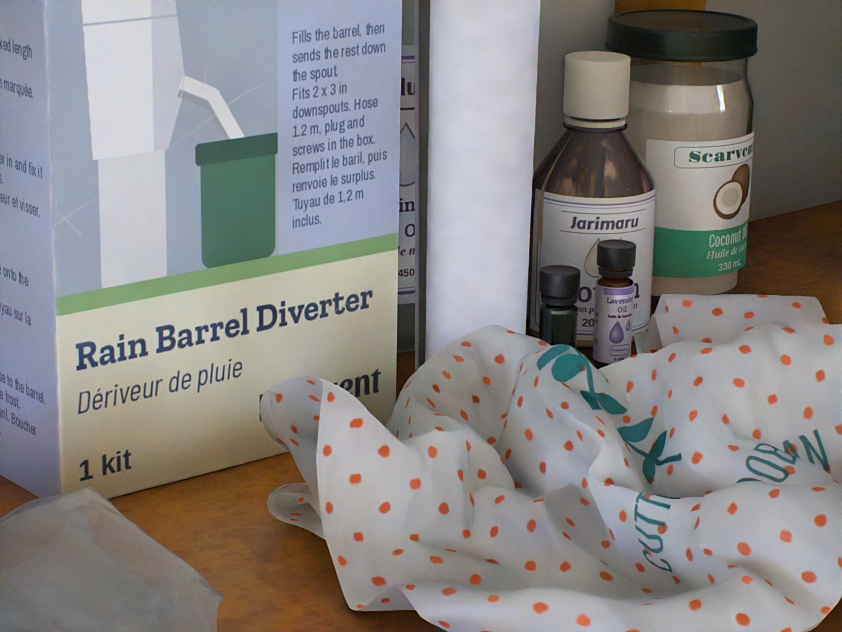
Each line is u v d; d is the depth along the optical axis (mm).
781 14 1153
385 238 818
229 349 782
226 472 792
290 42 767
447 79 809
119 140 730
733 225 1003
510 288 838
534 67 820
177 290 761
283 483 783
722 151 987
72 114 716
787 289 1042
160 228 750
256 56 759
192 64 742
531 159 832
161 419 770
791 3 1157
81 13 709
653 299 1021
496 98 811
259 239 779
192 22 738
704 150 983
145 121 735
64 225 724
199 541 729
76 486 753
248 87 760
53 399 742
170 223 752
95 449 754
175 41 736
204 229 762
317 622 669
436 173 823
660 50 973
